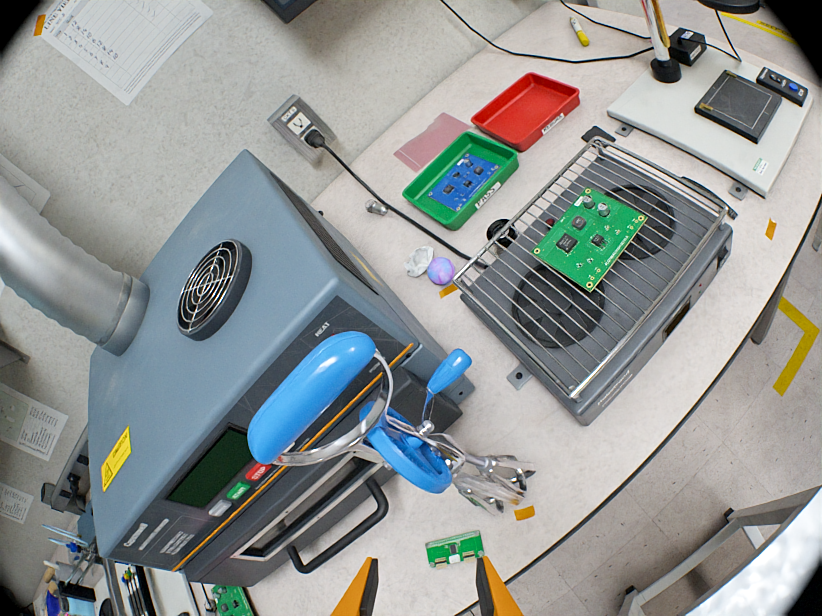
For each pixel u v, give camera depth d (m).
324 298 0.312
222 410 0.324
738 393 0.995
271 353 0.317
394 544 0.462
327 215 0.820
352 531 0.427
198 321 0.380
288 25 0.632
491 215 0.601
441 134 0.749
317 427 0.391
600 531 1.070
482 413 0.482
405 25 0.729
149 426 0.375
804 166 0.345
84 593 0.706
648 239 0.363
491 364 0.503
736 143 0.404
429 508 0.462
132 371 0.451
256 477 0.385
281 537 0.452
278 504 0.395
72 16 0.403
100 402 0.485
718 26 1.515
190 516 0.380
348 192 0.818
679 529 0.937
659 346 0.387
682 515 0.951
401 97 0.830
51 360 0.740
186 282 0.418
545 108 0.635
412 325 0.460
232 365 0.332
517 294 0.454
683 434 1.055
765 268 0.352
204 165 0.721
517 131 0.645
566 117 0.606
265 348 0.318
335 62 0.720
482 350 0.518
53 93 0.471
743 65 0.428
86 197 0.621
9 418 0.726
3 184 0.337
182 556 0.416
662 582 0.752
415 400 0.395
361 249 0.718
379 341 0.364
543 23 0.763
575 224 0.406
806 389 0.846
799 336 0.917
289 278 0.339
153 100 0.594
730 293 0.371
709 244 0.354
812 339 0.880
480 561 0.129
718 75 0.452
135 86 0.559
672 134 0.467
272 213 0.406
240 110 0.693
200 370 0.358
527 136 0.595
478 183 0.635
